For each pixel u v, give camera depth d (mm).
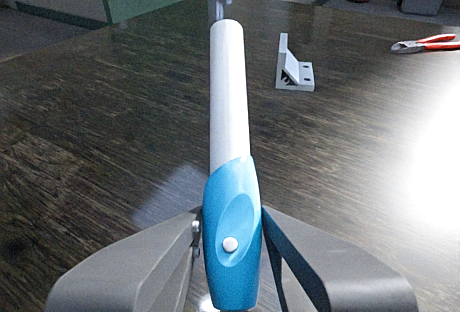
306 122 335
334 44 523
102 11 2662
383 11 3527
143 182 259
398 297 67
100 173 267
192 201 244
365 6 3686
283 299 107
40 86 388
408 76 430
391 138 315
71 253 206
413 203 247
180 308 107
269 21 617
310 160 286
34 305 180
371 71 441
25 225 223
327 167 279
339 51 498
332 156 291
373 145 305
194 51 487
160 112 345
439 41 544
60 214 232
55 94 372
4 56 2339
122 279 70
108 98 367
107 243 213
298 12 671
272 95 380
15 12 3236
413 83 414
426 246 216
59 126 321
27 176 262
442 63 468
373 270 74
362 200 248
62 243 212
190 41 521
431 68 453
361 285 68
